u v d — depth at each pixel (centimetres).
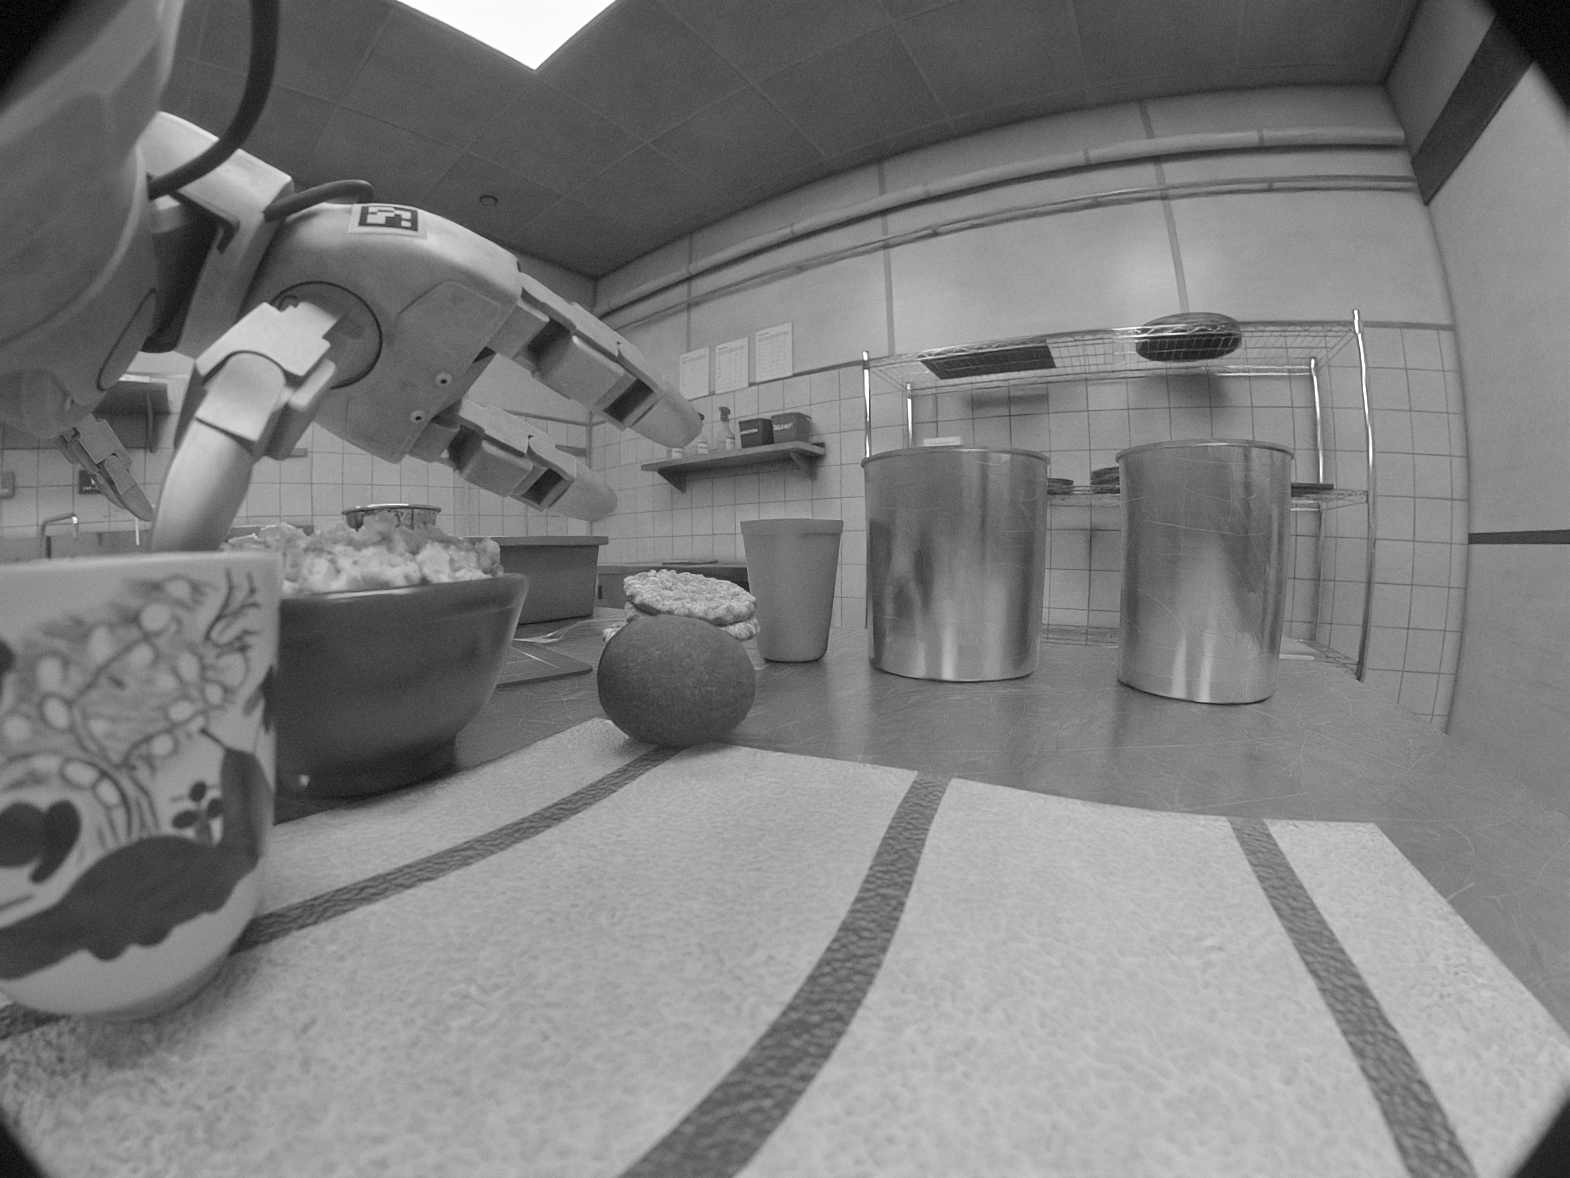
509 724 23.7
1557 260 46.0
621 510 331.5
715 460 259.2
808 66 154.7
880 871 12.4
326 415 14.3
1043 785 16.8
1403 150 91.4
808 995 8.4
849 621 250.1
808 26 134.2
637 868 12.6
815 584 36.8
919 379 219.2
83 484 119.4
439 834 13.2
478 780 17.0
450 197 214.2
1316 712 20.6
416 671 14.2
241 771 6.3
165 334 8.8
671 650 19.2
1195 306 153.7
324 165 163.2
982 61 143.8
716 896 11.5
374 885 10.4
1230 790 14.6
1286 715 20.8
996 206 188.7
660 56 146.3
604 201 241.6
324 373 10.7
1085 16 112.3
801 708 26.9
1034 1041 6.8
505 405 289.8
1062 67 138.9
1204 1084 5.1
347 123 143.5
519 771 18.1
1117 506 179.3
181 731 5.1
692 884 12.0
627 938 9.9
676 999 8.3
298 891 9.5
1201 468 23.0
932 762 19.5
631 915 10.7
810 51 146.7
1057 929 9.6
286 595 11.1
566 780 17.6
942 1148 5.2
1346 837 10.2
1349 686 24.0
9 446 91.5
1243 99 122.3
